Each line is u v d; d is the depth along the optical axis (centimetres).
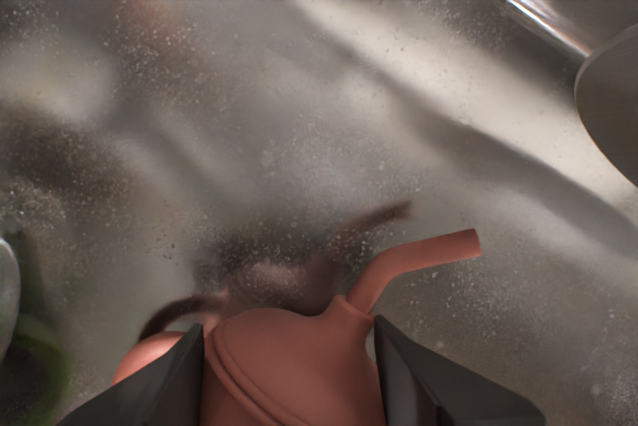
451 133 24.2
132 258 23.9
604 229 25.2
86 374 24.4
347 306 19.9
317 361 18.8
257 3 23.0
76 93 23.0
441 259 19.6
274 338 19.1
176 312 24.3
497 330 25.4
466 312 25.2
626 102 15.7
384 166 24.2
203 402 18.8
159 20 22.8
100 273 23.9
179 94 23.3
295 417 17.4
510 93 24.2
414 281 24.9
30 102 22.9
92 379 24.4
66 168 23.3
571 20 22.6
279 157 23.8
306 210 24.2
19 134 23.0
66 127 23.1
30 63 22.7
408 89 23.9
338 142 23.9
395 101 23.9
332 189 24.2
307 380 17.9
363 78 23.7
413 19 23.5
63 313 24.0
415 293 25.0
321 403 17.6
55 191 23.4
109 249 23.8
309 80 23.5
